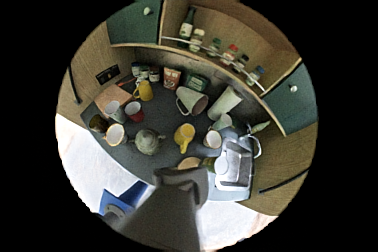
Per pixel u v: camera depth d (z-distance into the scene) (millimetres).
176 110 409
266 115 388
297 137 134
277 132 294
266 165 279
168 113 384
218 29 159
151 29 122
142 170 220
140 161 235
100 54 144
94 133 194
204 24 157
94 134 192
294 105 106
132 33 127
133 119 269
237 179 389
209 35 200
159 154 274
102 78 247
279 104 156
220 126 361
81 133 558
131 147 248
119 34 117
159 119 352
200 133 381
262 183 230
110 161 674
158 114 364
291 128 166
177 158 288
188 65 384
